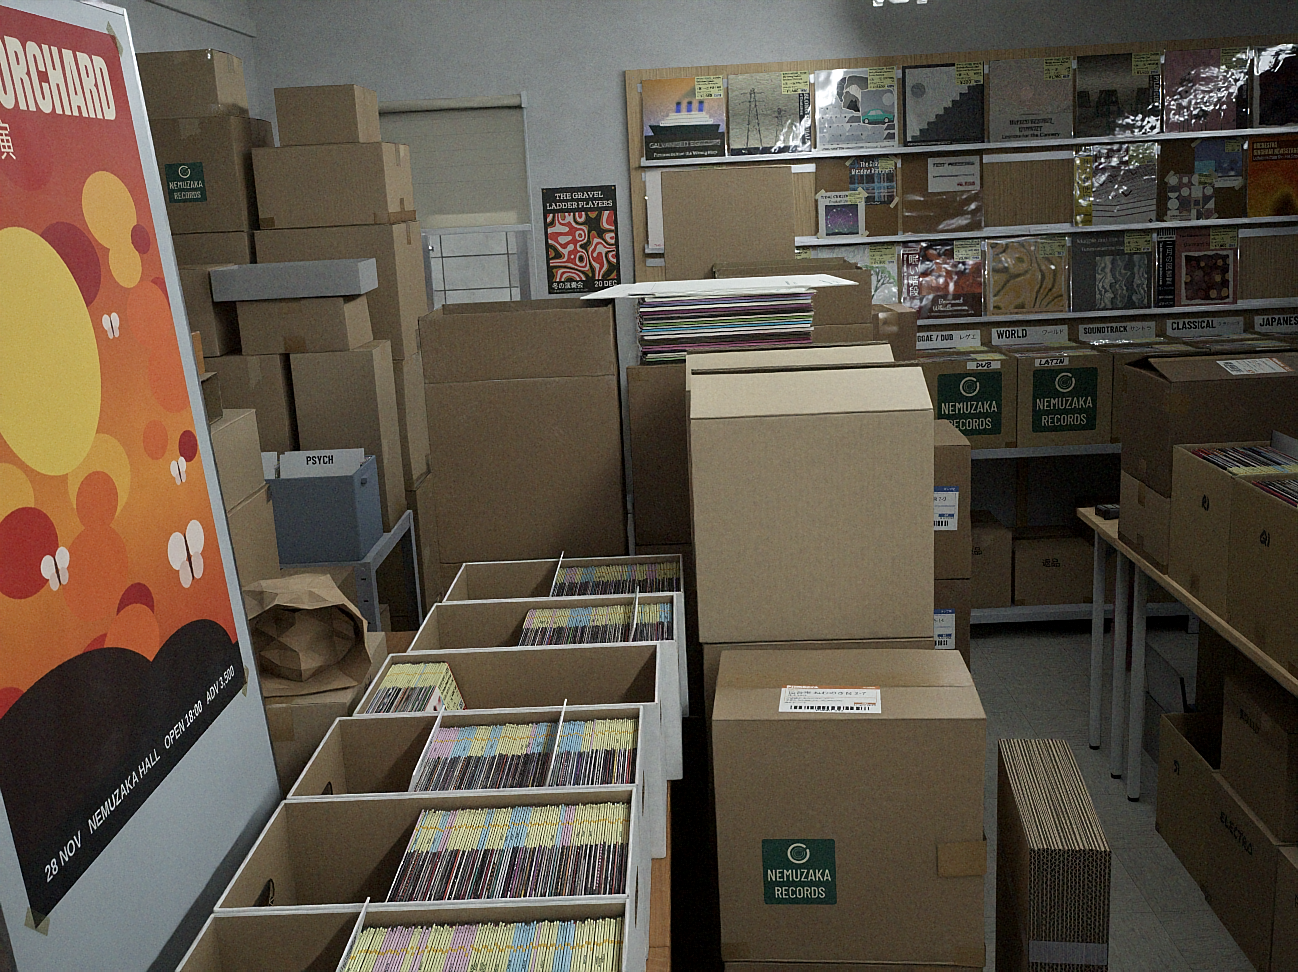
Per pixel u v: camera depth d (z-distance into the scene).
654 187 5.104
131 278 1.330
